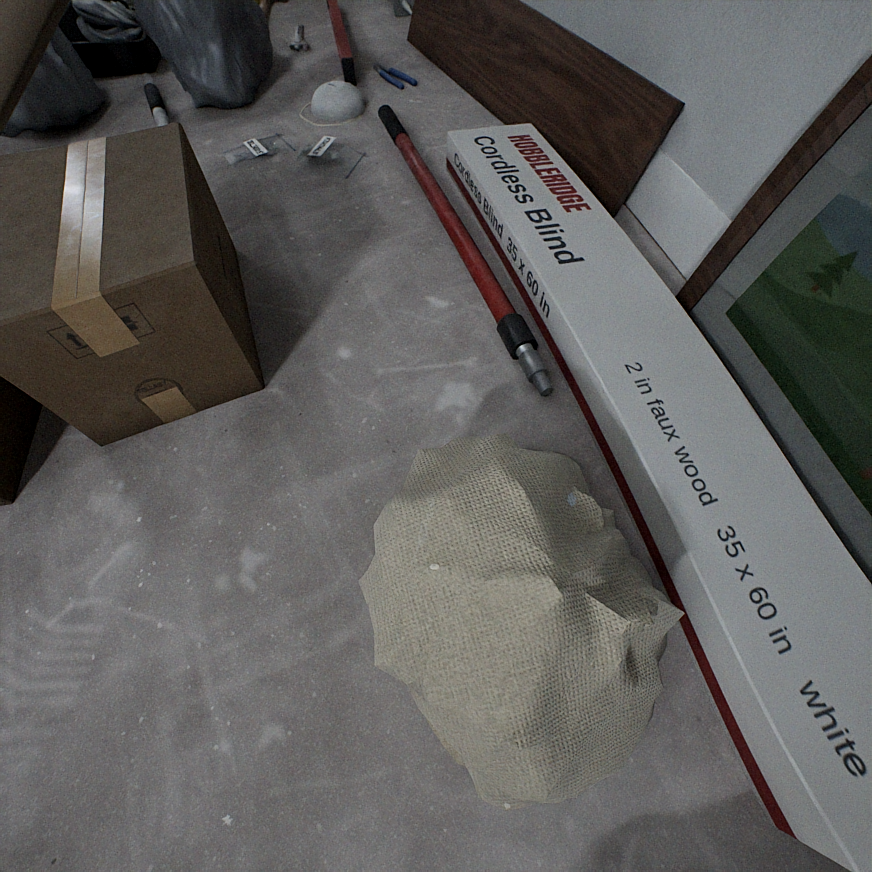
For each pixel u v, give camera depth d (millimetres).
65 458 489
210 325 422
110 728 359
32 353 362
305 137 836
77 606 409
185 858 318
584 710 265
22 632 396
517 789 259
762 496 390
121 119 896
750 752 330
